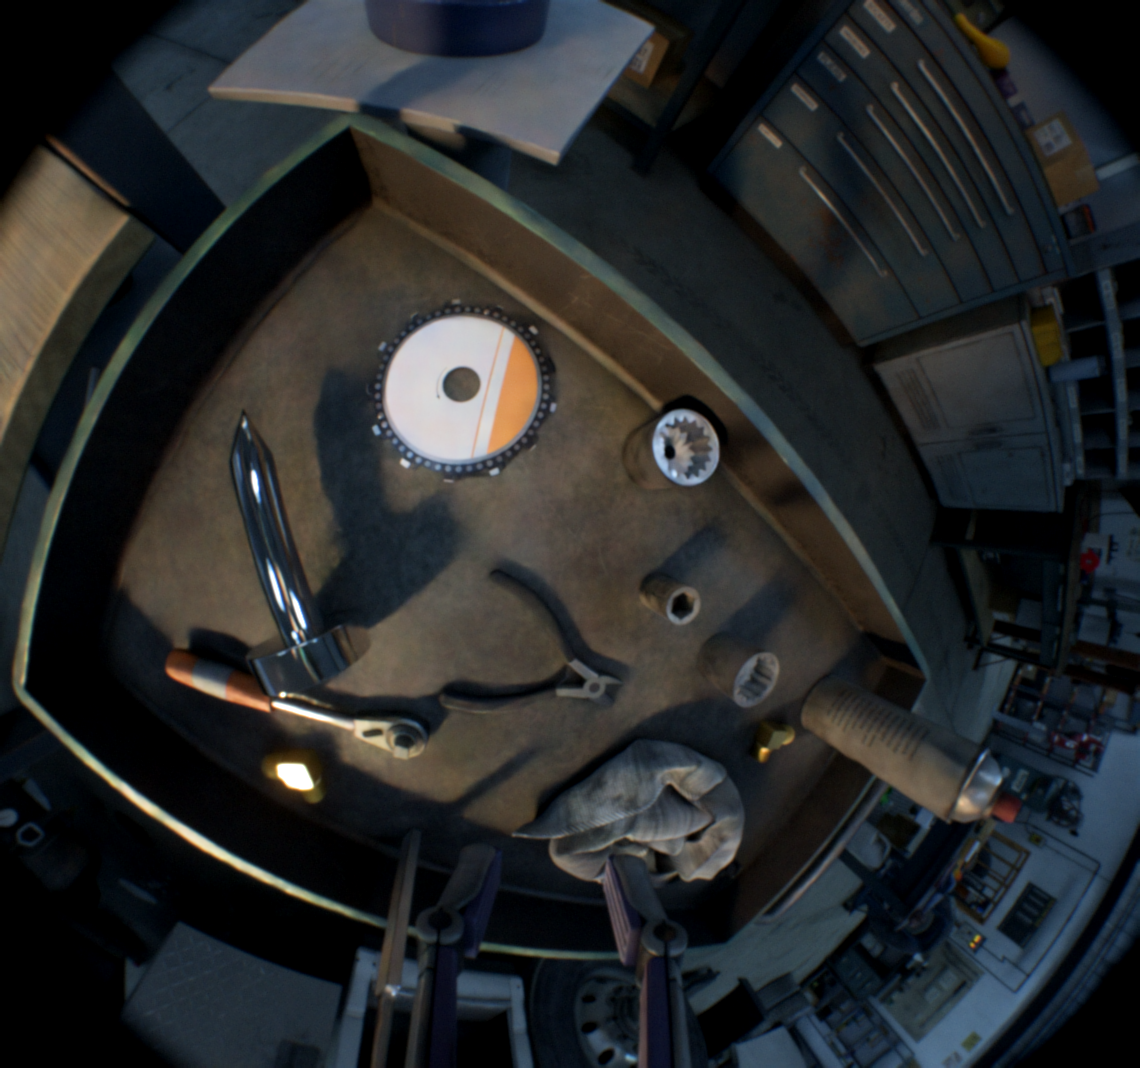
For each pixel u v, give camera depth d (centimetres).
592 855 19.4
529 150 16.9
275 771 14.8
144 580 12.9
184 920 62.3
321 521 16.7
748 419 17.0
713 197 104.4
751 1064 57.5
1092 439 71.1
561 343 19.5
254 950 73.9
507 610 20.1
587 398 20.3
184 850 66.6
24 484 41.5
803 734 29.4
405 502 18.0
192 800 11.3
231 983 29.5
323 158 9.9
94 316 6.5
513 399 18.7
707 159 103.9
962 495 137.9
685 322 107.3
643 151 87.3
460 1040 52.9
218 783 13.6
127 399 8.8
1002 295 58.0
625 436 21.1
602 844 18.2
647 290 102.5
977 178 39.3
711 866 21.6
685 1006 88.7
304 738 16.9
